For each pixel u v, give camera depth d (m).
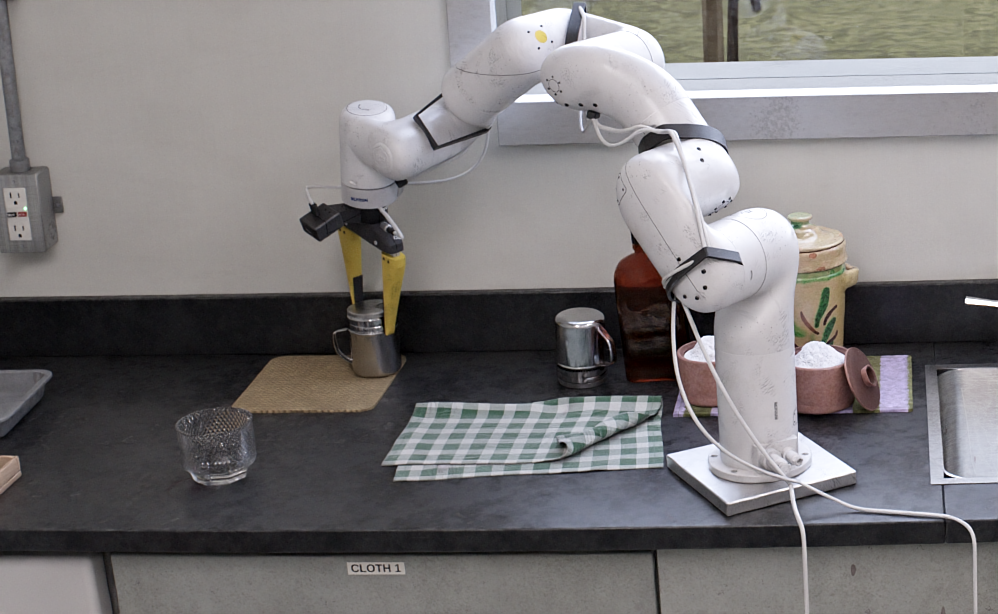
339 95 2.700
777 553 2.263
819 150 2.750
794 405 2.319
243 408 2.557
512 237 2.764
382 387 2.636
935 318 2.799
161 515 2.231
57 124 2.691
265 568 2.243
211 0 2.656
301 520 2.224
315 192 2.734
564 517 2.239
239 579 2.245
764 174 2.756
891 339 2.805
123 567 2.236
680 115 2.268
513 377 2.684
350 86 2.697
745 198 2.764
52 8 2.648
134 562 2.234
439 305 2.763
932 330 2.804
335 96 2.700
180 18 2.661
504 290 2.770
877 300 2.789
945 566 2.277
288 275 2.764
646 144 2.256
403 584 2.254
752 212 2.267
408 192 2.740
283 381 2.657
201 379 2.673
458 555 2.249
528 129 2.702
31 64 2.667
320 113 2.705
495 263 2.772
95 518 2.219
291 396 2.602
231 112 2.699
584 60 2.264
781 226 2.269
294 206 2.738
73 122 2.691
